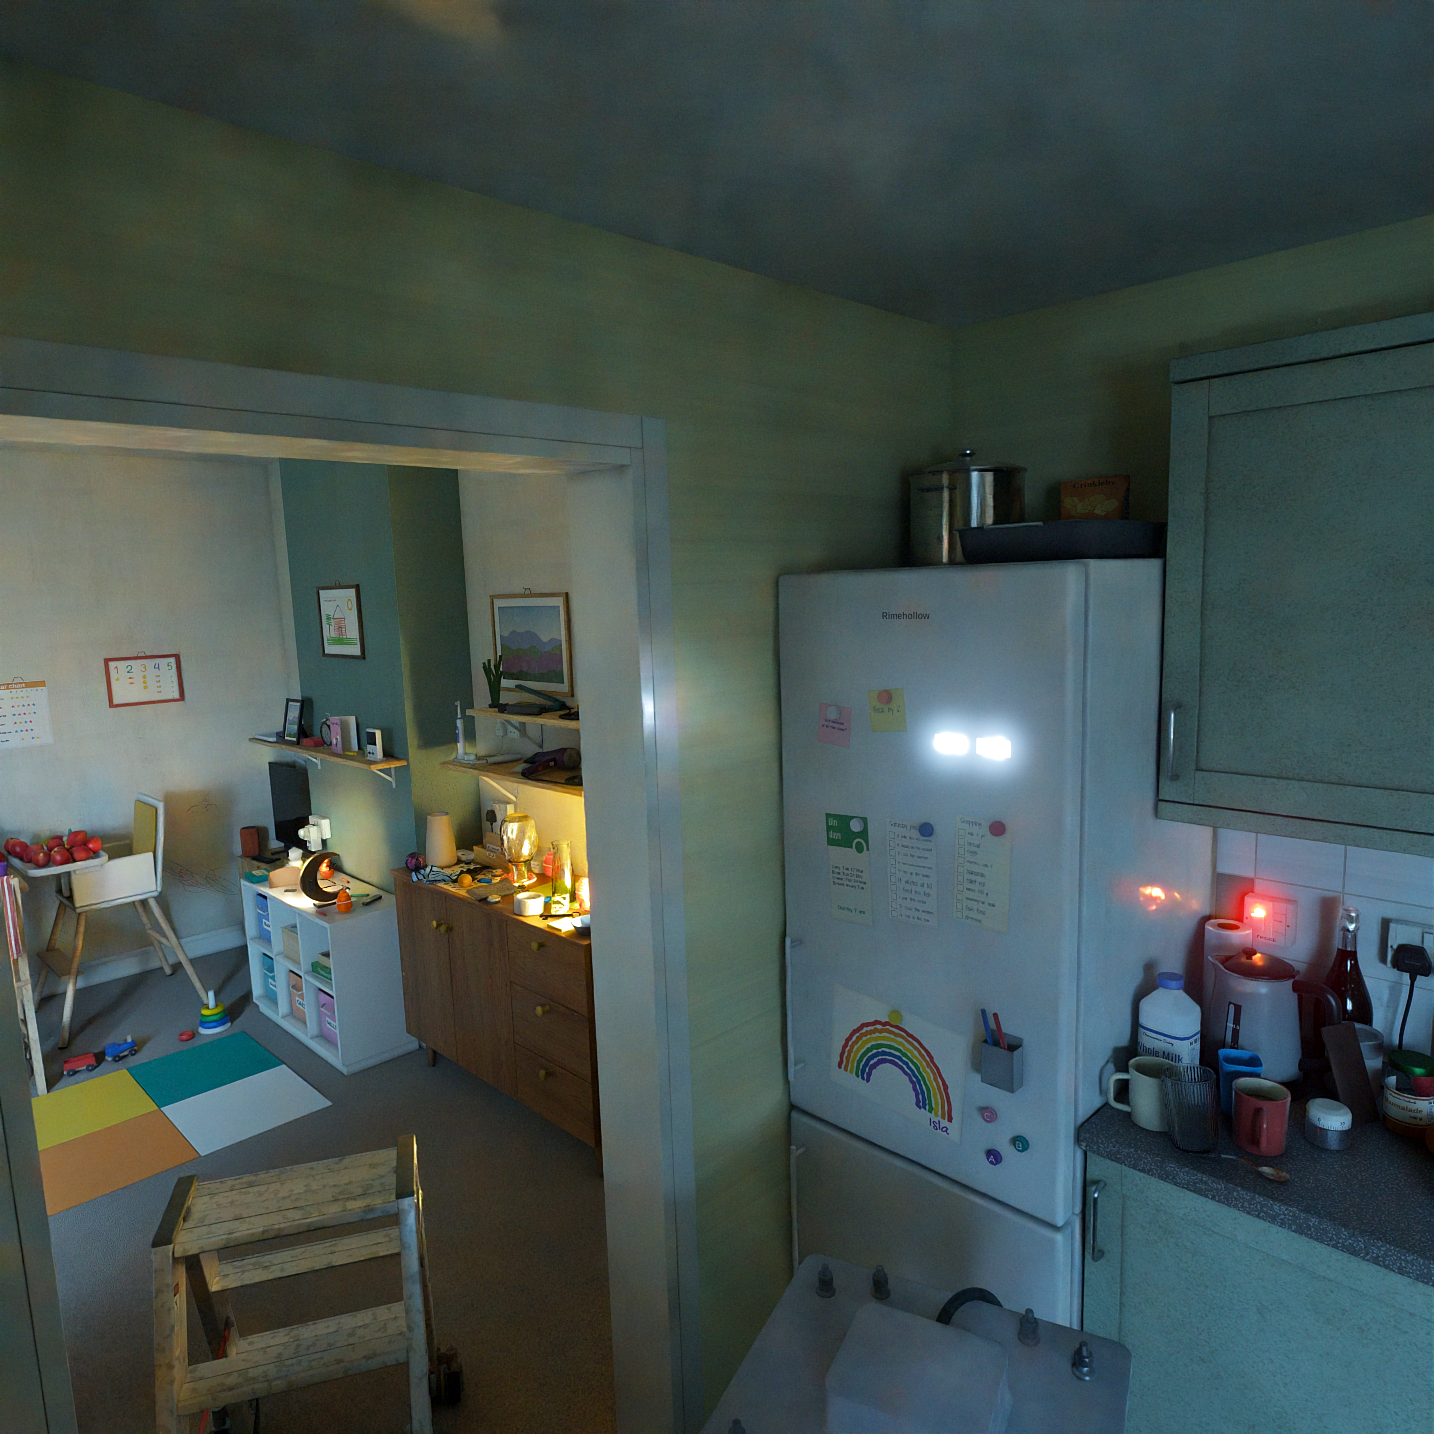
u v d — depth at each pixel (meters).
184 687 5.024
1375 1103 1.644
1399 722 1.502
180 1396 1.629
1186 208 1.575
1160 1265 1.611
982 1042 1.664
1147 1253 1.624
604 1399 2.249
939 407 2.278
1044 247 1.739
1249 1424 1.539
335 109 1.164
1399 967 1.754
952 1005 1.739
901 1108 1.849
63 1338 1.151
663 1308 1.871
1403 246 1.674
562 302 1.537
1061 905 1.567
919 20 1.021
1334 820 1.574
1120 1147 1.599
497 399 1.453
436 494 3.832
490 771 3.532
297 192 1.247
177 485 4.928
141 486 4.818
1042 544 1.650
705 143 1.286
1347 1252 1.376
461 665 3.967
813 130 1.260
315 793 4.543
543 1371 2.336
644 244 1.641
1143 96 1.200
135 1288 2.668
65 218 1.080
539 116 1.198
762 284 1.842
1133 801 1.712
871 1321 1.238
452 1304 2.567
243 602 5.192
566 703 3.561
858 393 2.066
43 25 0.977
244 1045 4.102
